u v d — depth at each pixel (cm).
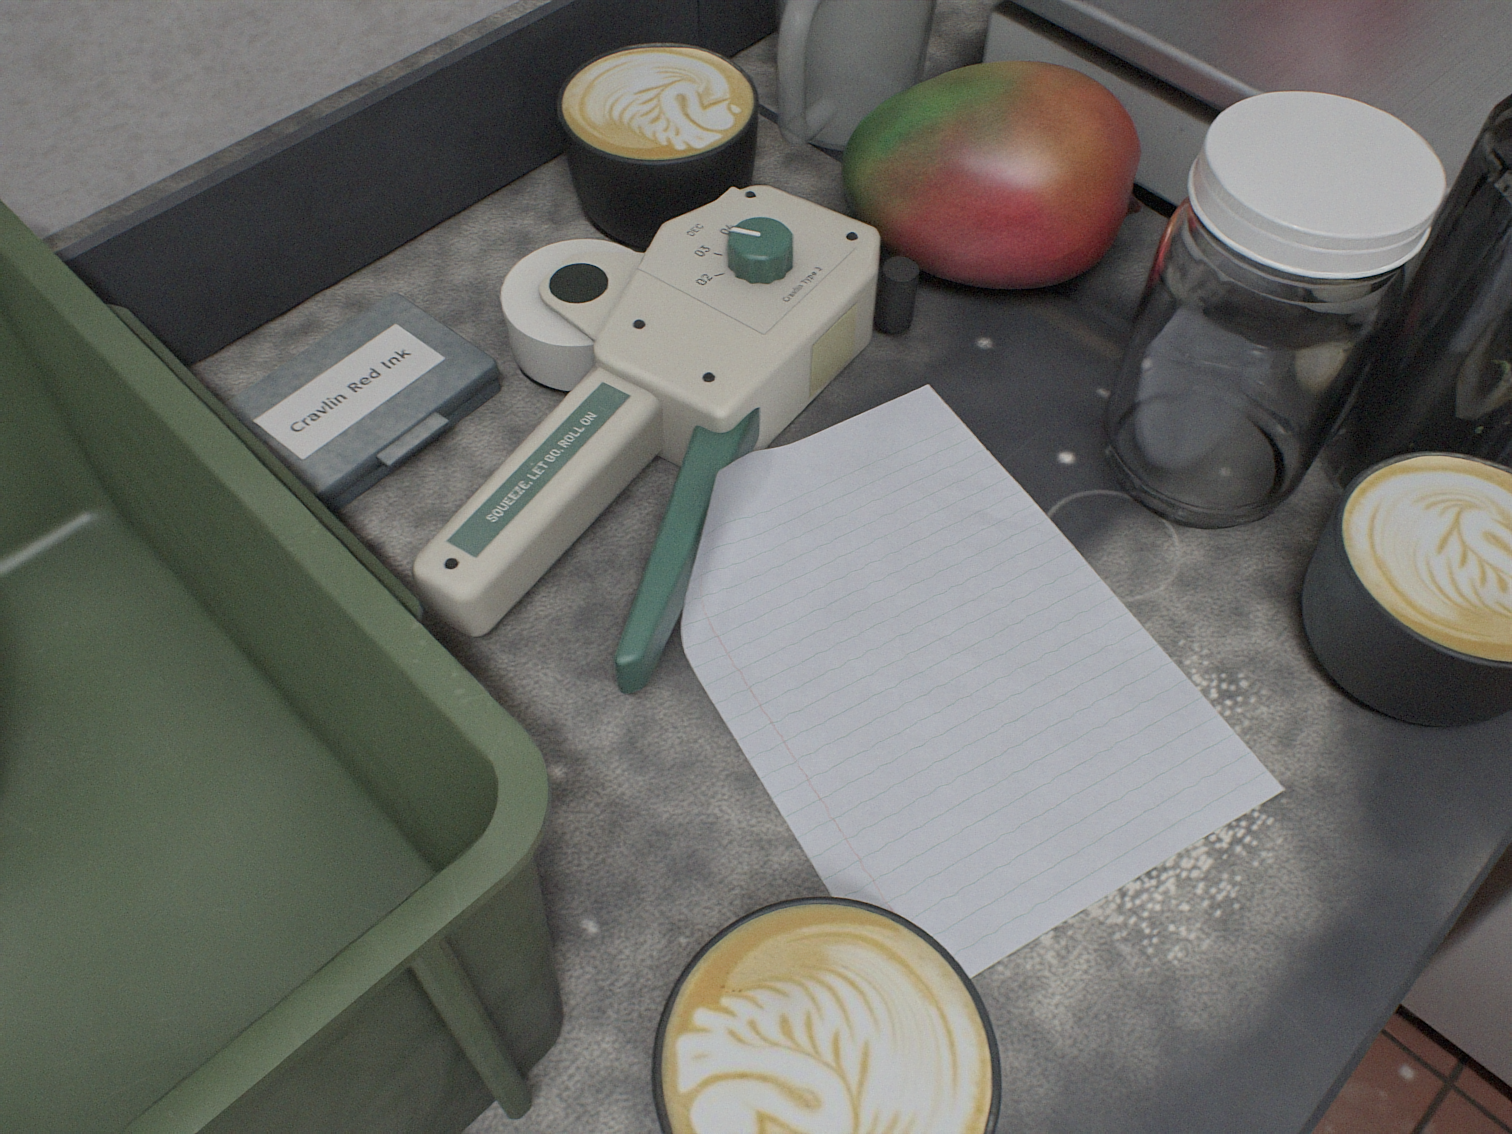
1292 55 51.7
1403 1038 125.8
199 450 30.7
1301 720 43.8
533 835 25.0
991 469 50.1
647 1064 37.0
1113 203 51.0
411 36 53.4
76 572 46.4
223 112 49.2
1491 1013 108.6
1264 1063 37.2
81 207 47.3
